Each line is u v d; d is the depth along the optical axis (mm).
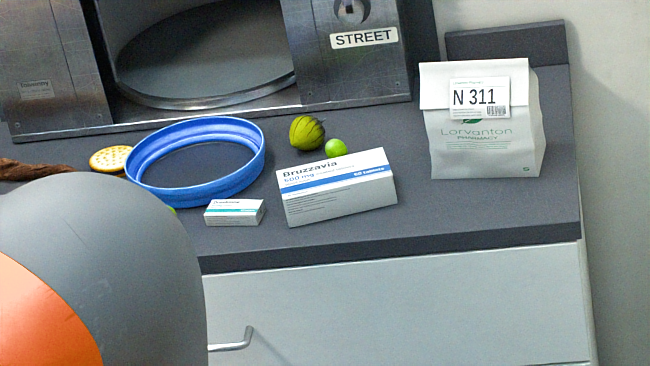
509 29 2131
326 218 1913
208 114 2171
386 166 1916
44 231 1214
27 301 1190
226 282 1912
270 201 1974
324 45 2099
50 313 1193
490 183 1922
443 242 1854
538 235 1837
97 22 2245
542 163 1941
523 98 1867
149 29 2403
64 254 1207
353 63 2108
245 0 2433
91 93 2169
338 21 2079
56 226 1218
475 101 1879
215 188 1976
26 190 1258
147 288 1240
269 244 1890
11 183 2129
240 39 2317
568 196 1868
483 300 1890
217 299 1926
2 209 1229
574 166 1922
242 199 1957
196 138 2125
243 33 2333
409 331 1924
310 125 2040
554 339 1909
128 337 1237
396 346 1937
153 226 1258
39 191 1251
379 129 2083
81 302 1203
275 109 2155
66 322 1197
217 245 1908
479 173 1933
